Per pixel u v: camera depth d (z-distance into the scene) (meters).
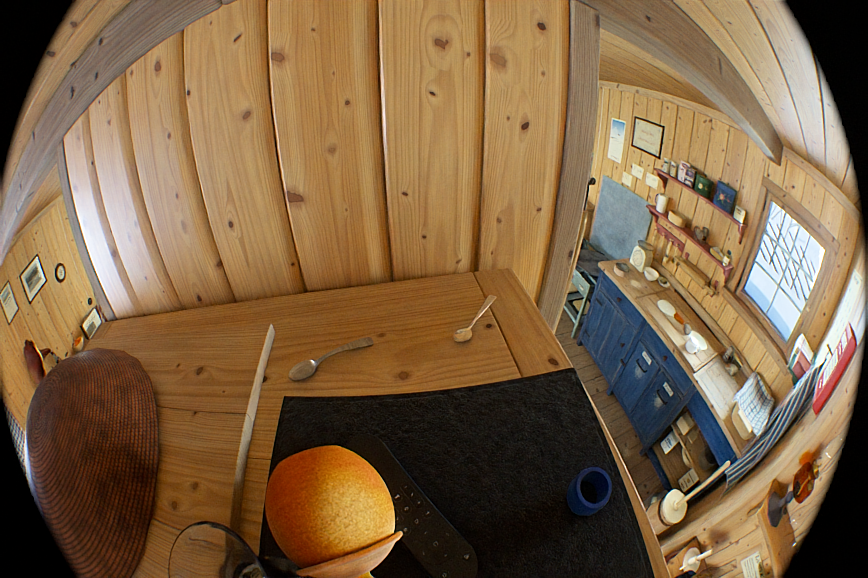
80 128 0.168
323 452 0.180
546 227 0.536
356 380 0.354
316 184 0.415
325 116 0.364
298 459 0.169
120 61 0.158
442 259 0.530
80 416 0.108
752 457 0.478
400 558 0.188
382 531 0.156
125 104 0.220
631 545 0.159
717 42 0.268
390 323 0.437
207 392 0.292
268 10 0.249
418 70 0.353
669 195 1.697
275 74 0.309
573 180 0.485
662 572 0.120
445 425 0.301
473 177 0.461
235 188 0.383
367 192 0.441
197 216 0.386
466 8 0.306
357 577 0.141
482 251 0.536
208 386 0.299
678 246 1.670
